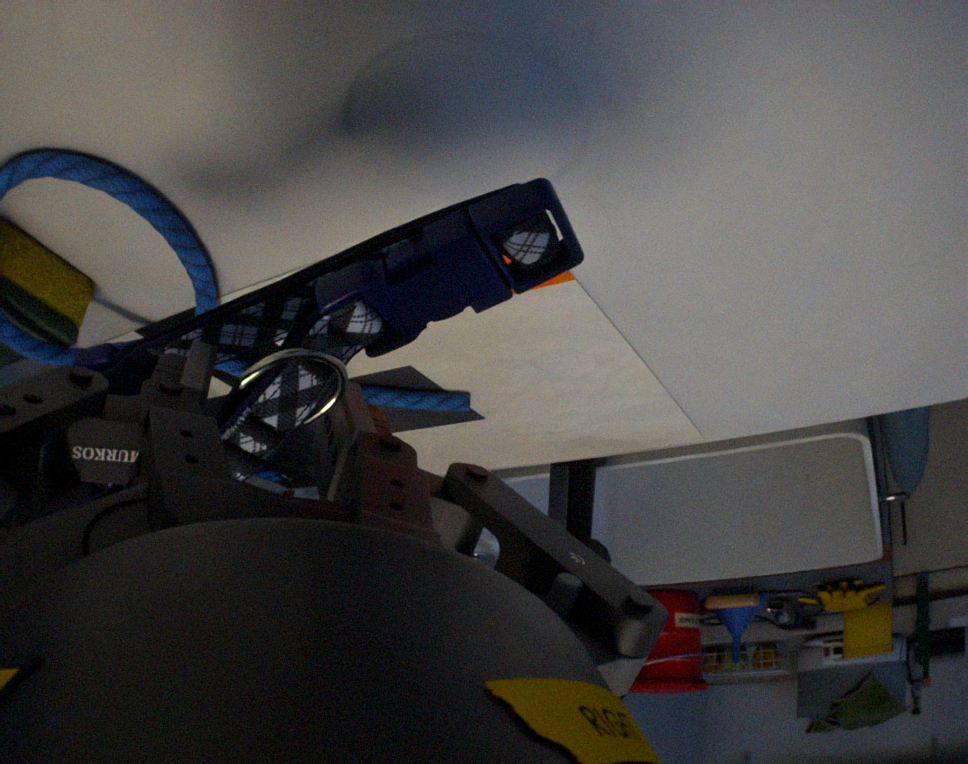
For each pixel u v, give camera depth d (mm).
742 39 171
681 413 388
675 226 247
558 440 437
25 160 225
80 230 276
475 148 223
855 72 172
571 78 192
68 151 230
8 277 268
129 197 240
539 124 210
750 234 246
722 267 266
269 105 210
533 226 156
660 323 307
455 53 188
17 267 272
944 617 1387
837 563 1000
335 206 255
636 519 1215
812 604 1358
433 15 176
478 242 156
